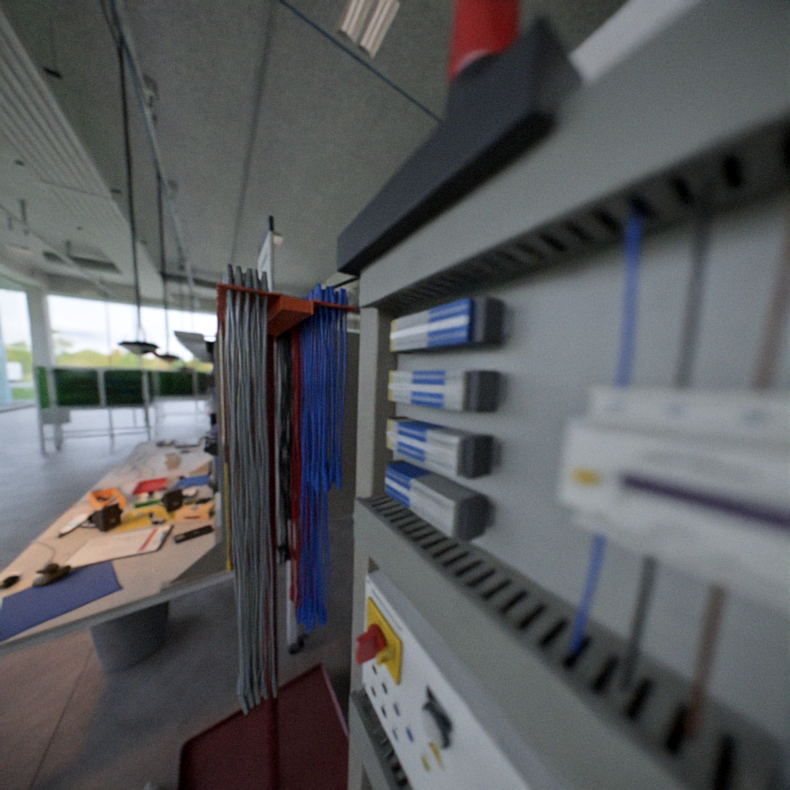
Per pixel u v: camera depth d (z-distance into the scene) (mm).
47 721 1002
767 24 76
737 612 117
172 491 1452
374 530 279
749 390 113
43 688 1105
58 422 4503
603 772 115
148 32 2841
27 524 2280
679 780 97
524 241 149
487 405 202
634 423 105
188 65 3137
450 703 202
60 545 1168
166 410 9485
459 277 204
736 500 70
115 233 5865
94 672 1168
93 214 5141
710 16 84
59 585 949
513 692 150
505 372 207
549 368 180
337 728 955
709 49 85
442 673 210
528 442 193
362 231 240
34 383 4283
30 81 2800
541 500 187
